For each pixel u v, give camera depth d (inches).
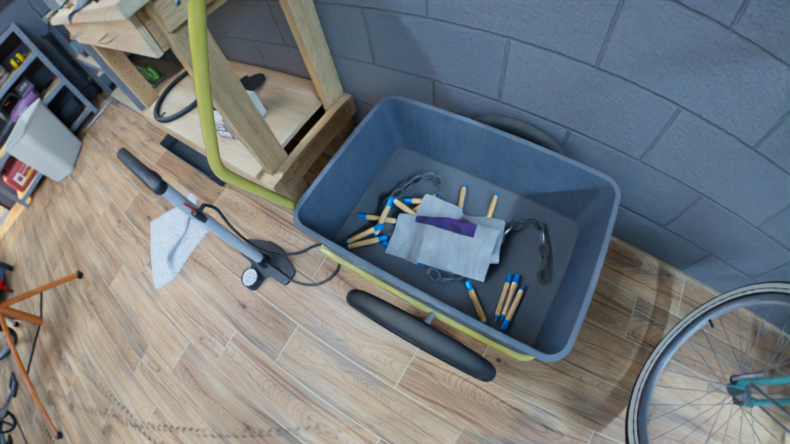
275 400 35.19
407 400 33.80
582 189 27.61
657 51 17.60
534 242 31.31
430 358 35.61
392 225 34.25
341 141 51.26
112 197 54.95
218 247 45.67
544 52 23.92
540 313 28.21
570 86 25.24
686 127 20.63
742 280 27.83
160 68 68.75
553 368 33.05
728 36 12.88
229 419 34.43
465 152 33.18
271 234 45.40
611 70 21.46
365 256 33.12
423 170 36.78
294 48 41.67
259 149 36.03
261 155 36.76
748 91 14.40
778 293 19.22
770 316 27.72
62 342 41.47
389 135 35.84
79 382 37.75
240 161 41.01
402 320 22.64
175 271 44.52
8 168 54.54
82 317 43.32
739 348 28.53
